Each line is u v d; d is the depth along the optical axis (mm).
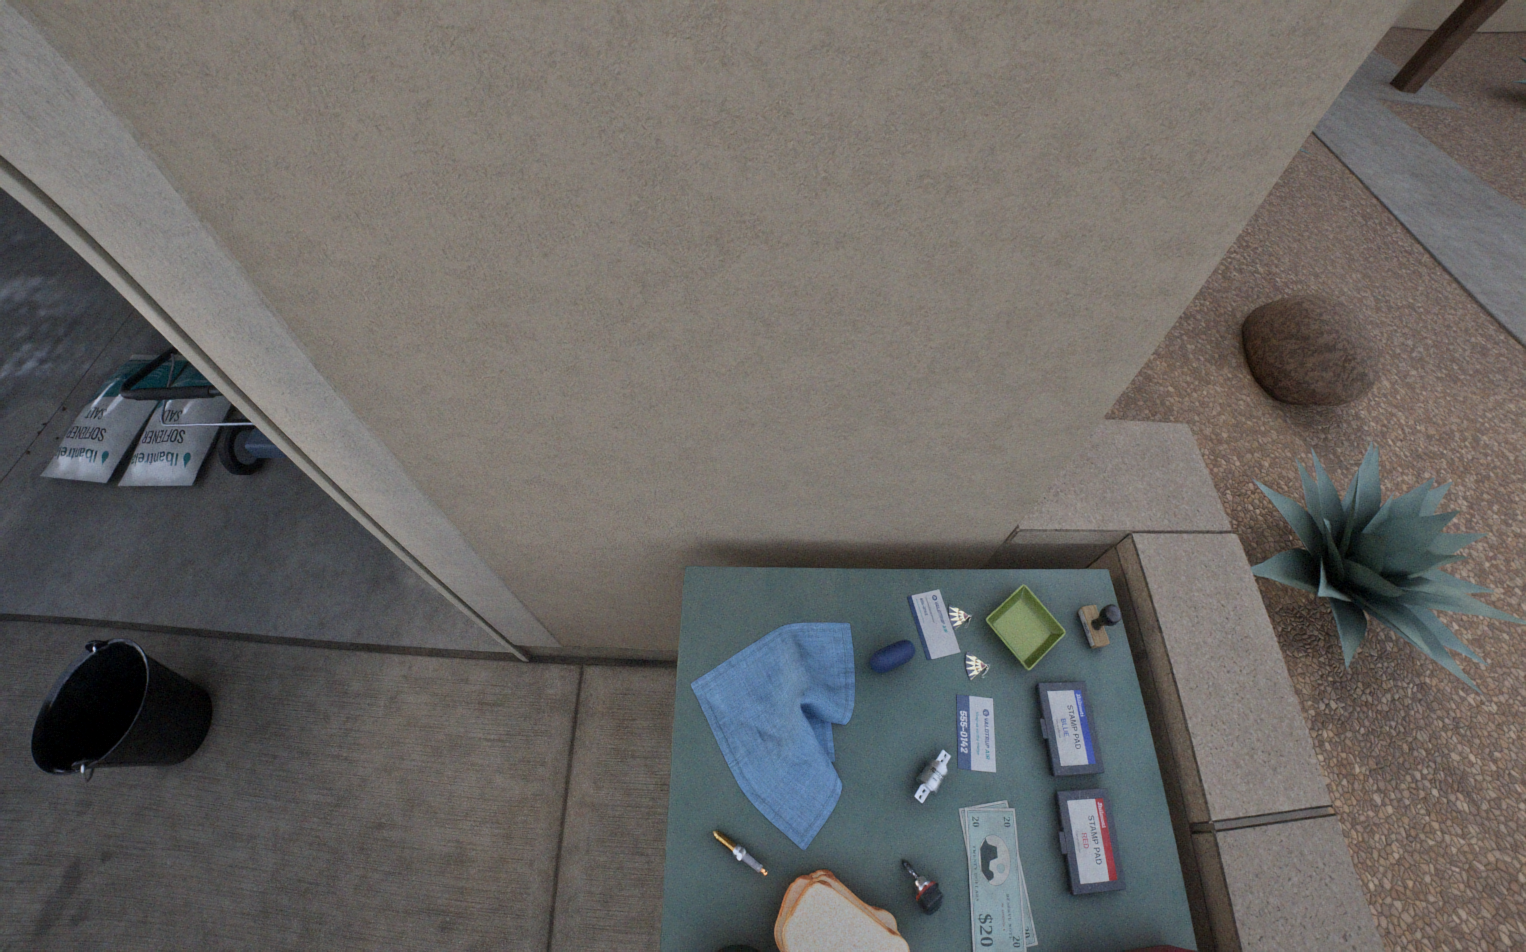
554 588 1038
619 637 1282
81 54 286
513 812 1268
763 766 680
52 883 1117
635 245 433
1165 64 303
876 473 700
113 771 1247
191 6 271
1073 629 770
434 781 1293
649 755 1342
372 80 318
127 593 1497
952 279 455
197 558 1564
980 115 342
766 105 343
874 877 621
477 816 1260
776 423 620
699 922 597
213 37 285
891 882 619
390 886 1173
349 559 1578
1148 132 340
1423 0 4504
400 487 730
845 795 666
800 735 658
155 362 1303
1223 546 805
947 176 380
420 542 872
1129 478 863
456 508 789
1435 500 1385
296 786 1266
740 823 650
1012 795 664
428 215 404
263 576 1542
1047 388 562
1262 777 638
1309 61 289
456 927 1141
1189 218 391
